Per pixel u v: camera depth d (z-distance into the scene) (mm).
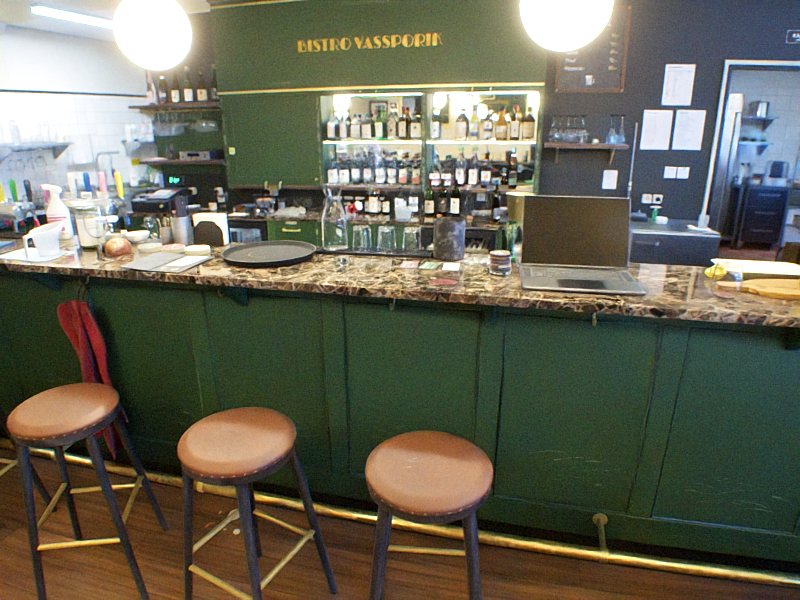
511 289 1546
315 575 1956
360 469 2137
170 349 2182
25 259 1966
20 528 2156
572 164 4154
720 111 3752
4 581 1884
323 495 2231
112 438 2390
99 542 1749
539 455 1909
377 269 1770
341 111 4384
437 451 1465
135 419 2375
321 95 4284
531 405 1851
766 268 1703
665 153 3955
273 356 2059
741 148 7132
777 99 6819
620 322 1672
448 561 2018
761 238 6894
